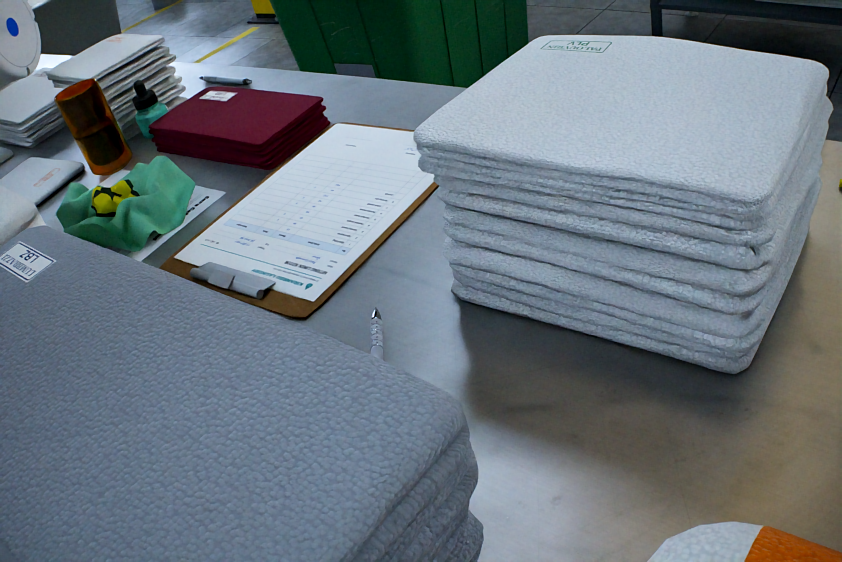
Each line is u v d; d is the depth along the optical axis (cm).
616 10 343.5
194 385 32.6
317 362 32.2
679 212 43.2
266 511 26.4
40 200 97.8
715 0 274.9
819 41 278.0
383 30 217.1
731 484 43.4
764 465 43.8
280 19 236.8
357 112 97.0
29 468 30.7
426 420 28.5
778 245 43.5
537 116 51.4
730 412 47.6
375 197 78.2
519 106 52.9
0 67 97.3
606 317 53.6
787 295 54.6
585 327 55.6
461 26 235.9
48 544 27.0
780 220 42.7
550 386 53.2
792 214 45.2
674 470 45.2
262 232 77.7
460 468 30.9
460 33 236.5
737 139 43.6
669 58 54.3
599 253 49.2
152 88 110.0
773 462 43.8
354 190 80.3
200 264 75.6
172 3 553.6
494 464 48.9
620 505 44.2
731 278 44.2
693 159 42.8
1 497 29.6
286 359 32.7
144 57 106.9
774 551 22.7
